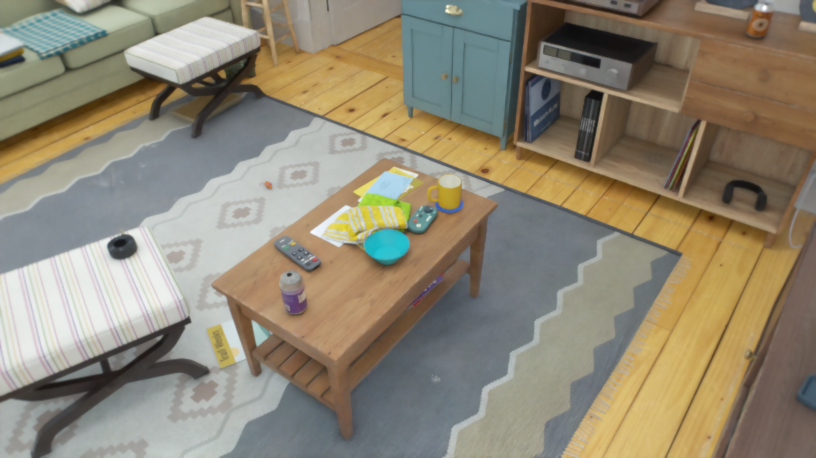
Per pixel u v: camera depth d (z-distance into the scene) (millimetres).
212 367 2191
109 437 1985
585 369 2156
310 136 3372
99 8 3663
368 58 4116
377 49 4235
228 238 2729
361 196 2197
